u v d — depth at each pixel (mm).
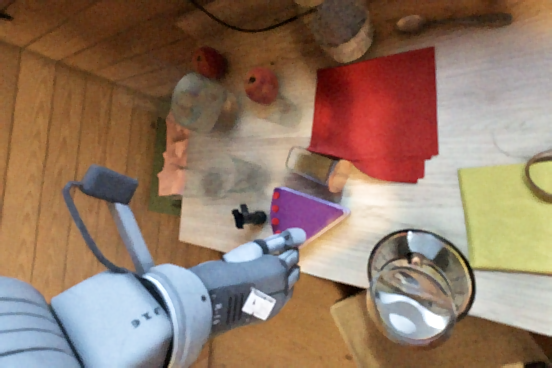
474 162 367
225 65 635
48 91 936
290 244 249
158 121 1262
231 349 1630
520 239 334
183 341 147
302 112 515
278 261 223
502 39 362
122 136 1160
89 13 653
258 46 586
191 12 607
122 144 1162
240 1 539
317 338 1351
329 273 463
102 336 123
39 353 96
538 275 326
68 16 673
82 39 781
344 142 462
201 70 593
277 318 1479
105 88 1093
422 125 401
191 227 654
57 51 872
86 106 1038
